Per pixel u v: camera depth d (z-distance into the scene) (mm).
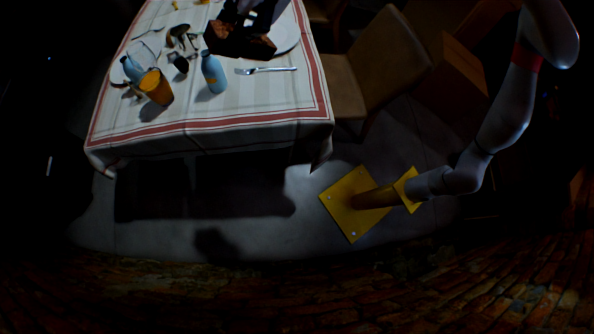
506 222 755
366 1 1811
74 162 1037
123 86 591
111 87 594
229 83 574
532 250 365
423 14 1343
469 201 1112
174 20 680
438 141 1334
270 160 1296
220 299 626
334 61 960
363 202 1016
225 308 561
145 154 644
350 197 1223
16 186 473
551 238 296
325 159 682
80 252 994
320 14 1077
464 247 859
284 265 1053
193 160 1299
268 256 1151
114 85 595
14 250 462
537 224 468
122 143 531
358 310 456
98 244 1137
